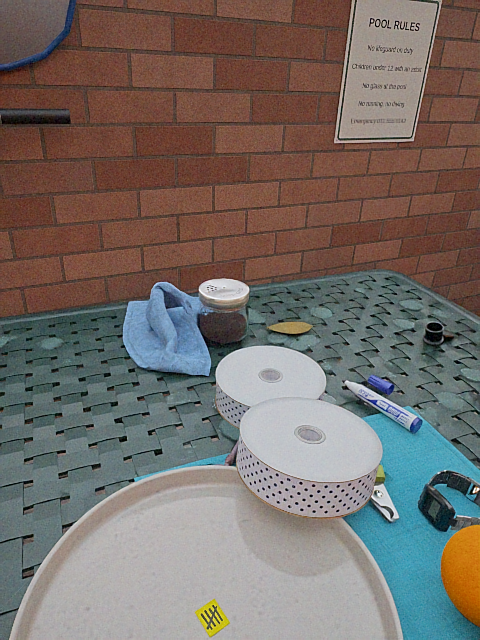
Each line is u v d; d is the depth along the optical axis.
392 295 0.920
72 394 0.608
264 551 0.406
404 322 0.815
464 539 0.361
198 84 1.253
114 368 0.662
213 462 0.505
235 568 0.391
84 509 0.450
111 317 0.802
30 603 0.344
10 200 1.188
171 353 0.654
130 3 1.107
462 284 2.122
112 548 0.403
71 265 1.329
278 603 0.366
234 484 0.467
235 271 1.573
